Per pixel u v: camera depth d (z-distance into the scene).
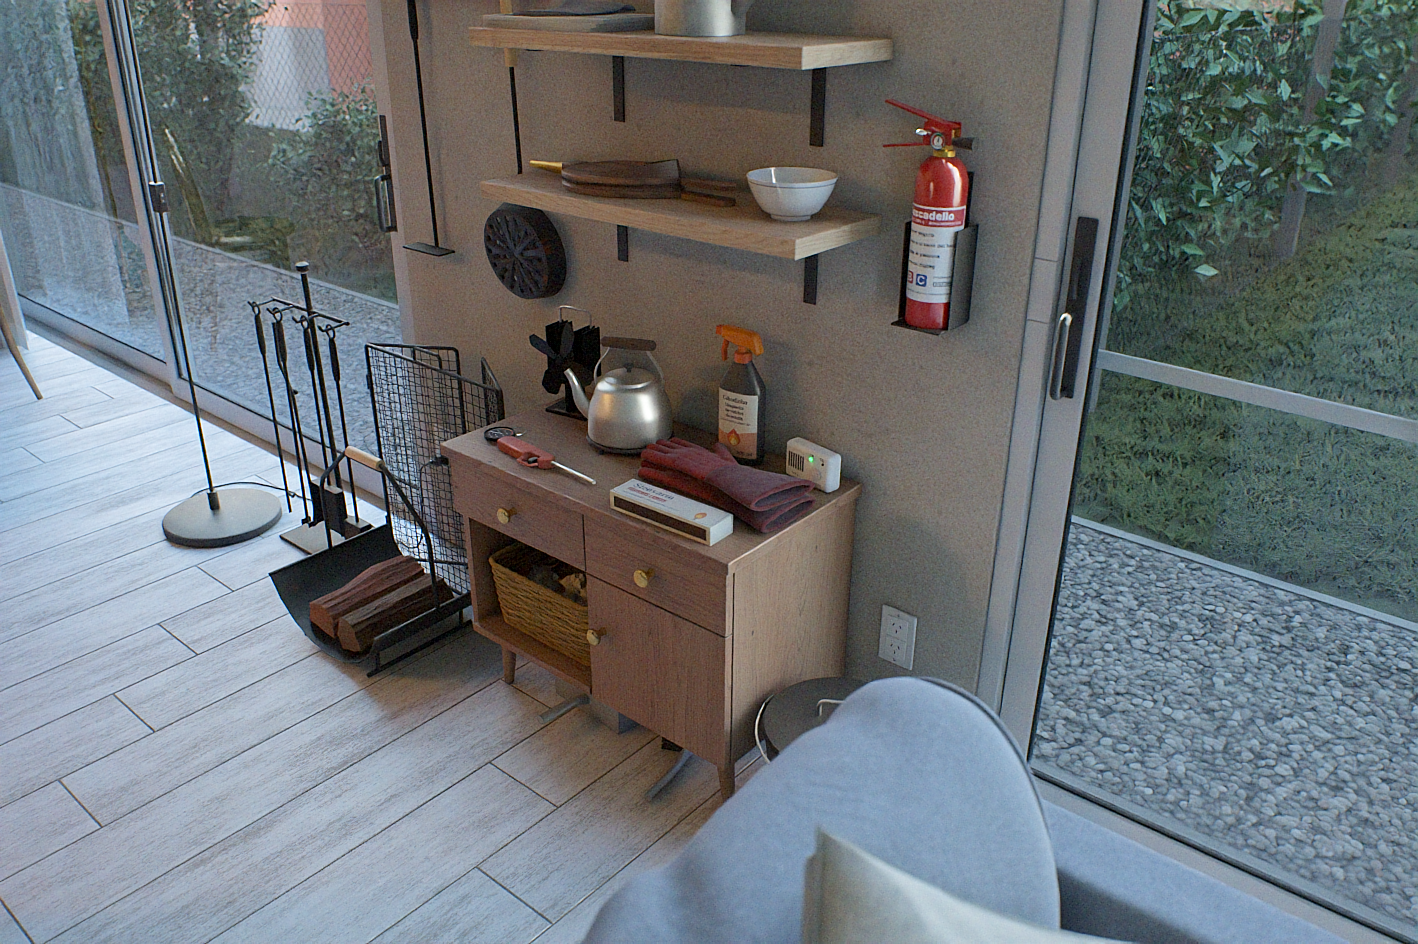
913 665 2.142
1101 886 1.040
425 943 1.837
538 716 2.305
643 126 2.145
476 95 2.428
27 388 4.198
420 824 2.093
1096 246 1.676
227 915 1.884
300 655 2.597
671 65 2.052
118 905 1.898
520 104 2.347
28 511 3.260
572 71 2.219
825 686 2.025
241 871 1.977
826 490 2.025
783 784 0.901
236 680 2.505
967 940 0.737
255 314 2.895
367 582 2.681
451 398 2.865
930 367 1.902
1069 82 1.601
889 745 0.948
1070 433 1.805
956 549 1.989
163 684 2.487
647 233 2.229
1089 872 1.056
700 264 2.165
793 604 2.020
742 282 2.111
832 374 2.043
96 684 2.483
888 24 1.745
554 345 2.332
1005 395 1.825
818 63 1.611
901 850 0.872
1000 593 1.970
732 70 1.967
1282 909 1.826
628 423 2.142
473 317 2.693
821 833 0.726
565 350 2.282
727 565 1.798
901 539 2.063
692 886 0.814
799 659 2.097
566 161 2.313
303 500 3.056
